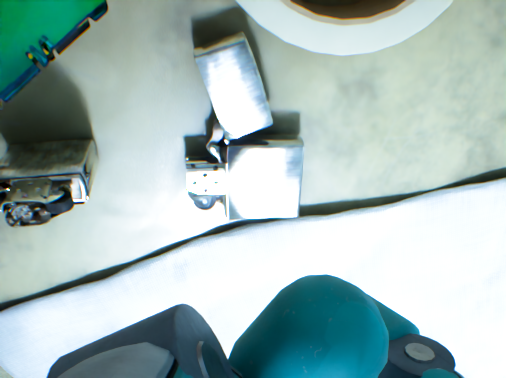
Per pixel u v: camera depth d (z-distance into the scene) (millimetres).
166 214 245
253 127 207
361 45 182
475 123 238
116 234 247
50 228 237
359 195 257
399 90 221
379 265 289
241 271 272
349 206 261
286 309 74
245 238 258
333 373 72
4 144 204
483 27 205
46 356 288
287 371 74
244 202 232
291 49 200
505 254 299
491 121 239
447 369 103
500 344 358
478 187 260
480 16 202
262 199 233
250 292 287
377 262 288
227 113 201
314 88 214
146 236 251
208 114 214
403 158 246
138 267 260
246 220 256
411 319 326
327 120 225
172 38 189
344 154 239
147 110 207
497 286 316
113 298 268
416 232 277
